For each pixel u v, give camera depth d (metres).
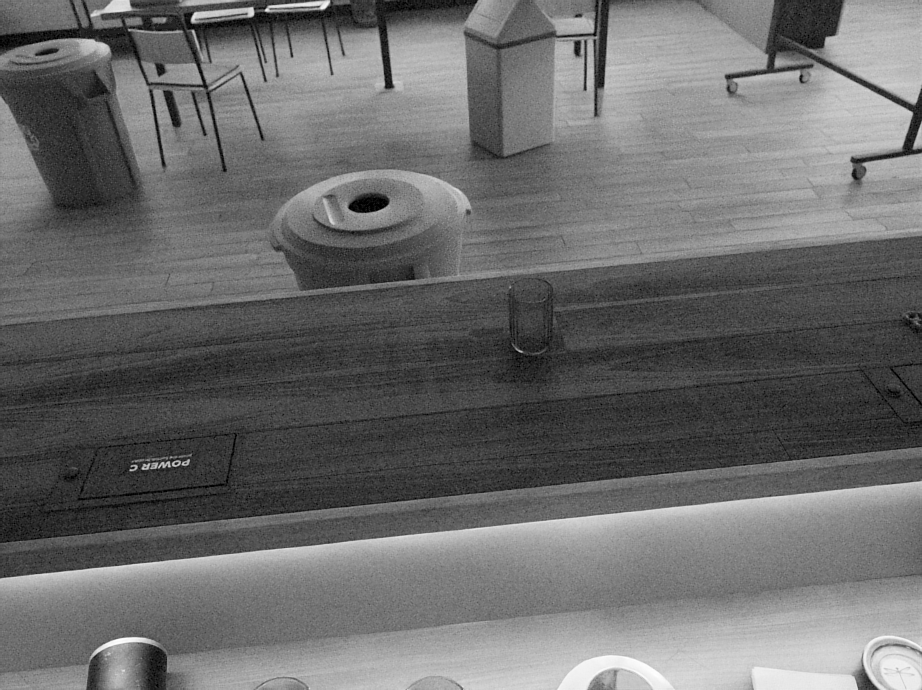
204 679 1.075
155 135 4.851
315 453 1.013
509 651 1.079
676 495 0.945
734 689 1.015
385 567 1.022
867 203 3.598
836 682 0.990
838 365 1.085
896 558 1.105
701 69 5.163
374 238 2.150
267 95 5.307
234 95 5.350
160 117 5.101
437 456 0.995
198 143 4.702
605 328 1.188
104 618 1.042
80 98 3.749
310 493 0.959
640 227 3.557
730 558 1.072
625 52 5.543
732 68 5.141
